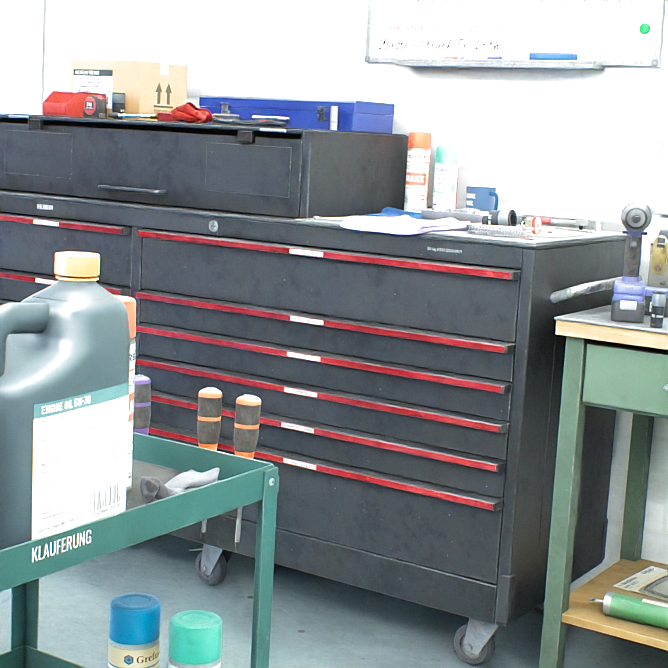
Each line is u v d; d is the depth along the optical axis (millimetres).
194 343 3450
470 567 3050
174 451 1665
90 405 1331
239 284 3345
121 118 3836
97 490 1360
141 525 1379
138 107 3880
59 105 3813
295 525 3326
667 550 3453
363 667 3112
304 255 3185
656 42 3309
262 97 3685
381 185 3566
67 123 3709
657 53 3310
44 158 3773
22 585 1849
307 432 3237
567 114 3481
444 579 3091
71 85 4030
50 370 1281
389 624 3396
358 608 3498
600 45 3394
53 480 1292
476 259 2954
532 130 3543
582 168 3472
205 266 3401
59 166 3743
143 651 1597
